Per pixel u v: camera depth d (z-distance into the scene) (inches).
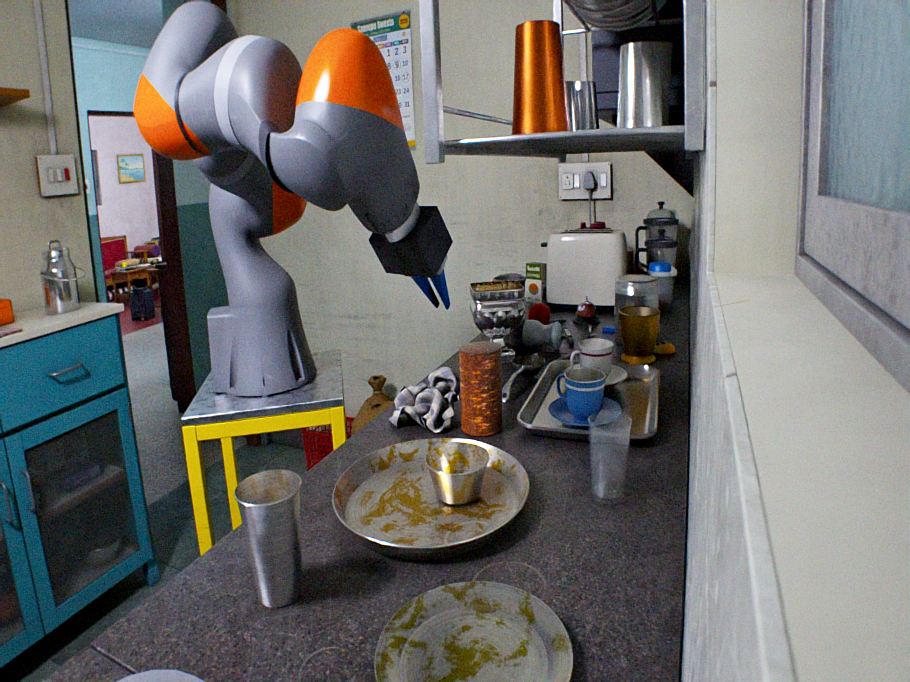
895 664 3.52
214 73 30.15
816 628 3.90
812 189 14.91
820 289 13.25
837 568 4.47
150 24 221.29
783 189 16.46
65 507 71.15
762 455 6.47
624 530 27.40
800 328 11.28
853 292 11.20
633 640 20.65
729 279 16.61
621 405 41.93
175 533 98.04
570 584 24.09
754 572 4.59
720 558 7.69
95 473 78.15
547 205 96.34
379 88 26.52
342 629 22.42
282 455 126.91
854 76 11.86
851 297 10.79
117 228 372.26
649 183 88.49
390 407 44.95
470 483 30.14
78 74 223.61
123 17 207.34
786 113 16.05
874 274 9.69
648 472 32.46
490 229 101.50
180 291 145.76
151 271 285.34
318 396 49.80
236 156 41.67
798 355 9.70
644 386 45.15
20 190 77.22
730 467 7.14
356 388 120.27
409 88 103.04
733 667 5.22
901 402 7.43
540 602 22.32
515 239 99.84
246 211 49.21
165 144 33.49
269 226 50.56
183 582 25.35
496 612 22.68
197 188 130.89
